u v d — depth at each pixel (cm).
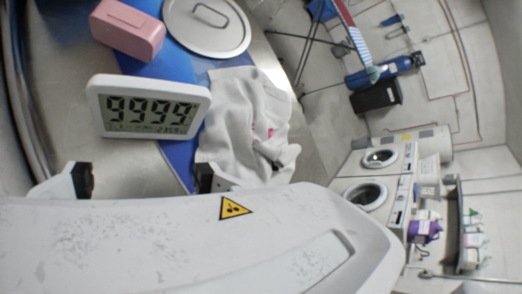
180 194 29.2
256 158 38.6
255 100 37.6
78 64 20.0
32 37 13.3
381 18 205.8
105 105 17.4
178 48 31.5
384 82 238.2
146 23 21.2
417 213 128.5
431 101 208.1
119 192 23.3
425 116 225.2
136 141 25.9
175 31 30.3
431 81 195.6
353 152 247.5
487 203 100.0
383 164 174.3
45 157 14.6
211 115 30.9
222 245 5.1
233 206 7.1
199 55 34.1
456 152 198.4
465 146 183.7
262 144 36.9
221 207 6.8
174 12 31.1
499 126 125.4
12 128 11.9
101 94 15.8
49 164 15.1
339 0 115.9
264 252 5.3
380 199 131.8
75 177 6.4
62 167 17.9
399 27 188.9
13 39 9.5
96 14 16.3
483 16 89.2
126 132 23.4
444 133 176.8
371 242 6.2
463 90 159.6
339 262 5.7
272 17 184.4
